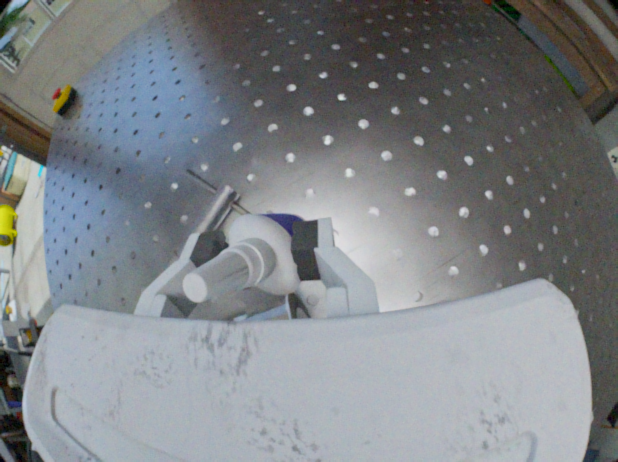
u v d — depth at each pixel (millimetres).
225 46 343
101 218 309
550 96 273
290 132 296
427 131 280
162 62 359
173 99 331
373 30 320
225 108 313
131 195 308
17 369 1148
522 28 428
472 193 262
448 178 268
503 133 270
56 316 62
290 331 54
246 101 312
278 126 299
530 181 255
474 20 319
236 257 74
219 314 267
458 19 320
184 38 368
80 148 351
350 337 50
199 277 57
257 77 318
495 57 296
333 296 68
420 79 295
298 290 264
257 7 363
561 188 247
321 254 81
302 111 300
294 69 315
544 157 258
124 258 292
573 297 217
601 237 219
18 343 1192
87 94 393
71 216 322
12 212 1337
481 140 272
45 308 1175
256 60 326
